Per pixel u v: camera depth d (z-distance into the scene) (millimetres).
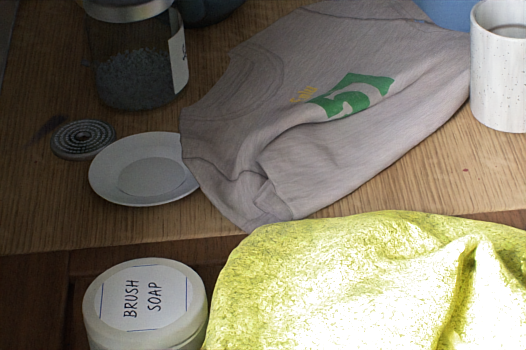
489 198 950
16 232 951
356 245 816
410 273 800
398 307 761
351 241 820
